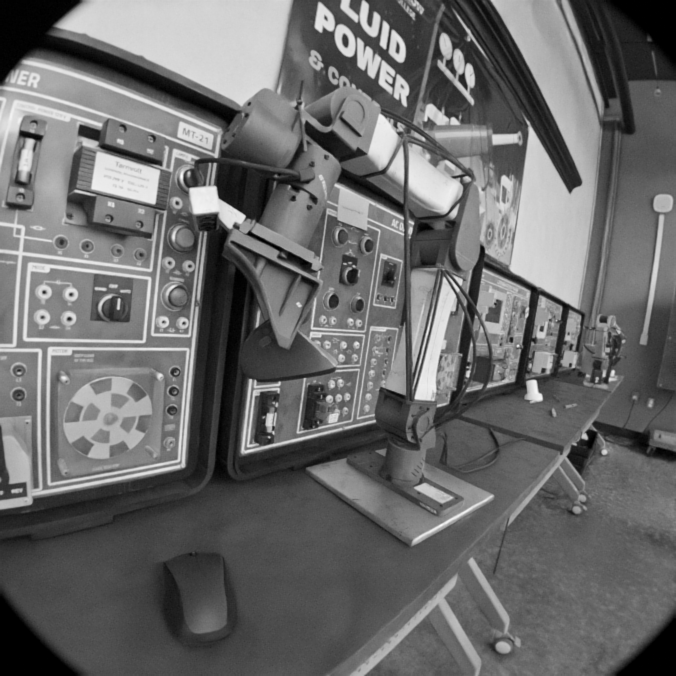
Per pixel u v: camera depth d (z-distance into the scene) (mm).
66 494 367
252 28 773
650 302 3838
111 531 379
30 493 306
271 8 795
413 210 535
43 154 302
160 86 368
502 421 1104
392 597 353
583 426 1195
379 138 412
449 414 1007
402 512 504
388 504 521
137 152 325
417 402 527
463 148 1564
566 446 954
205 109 412
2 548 303
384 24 1081
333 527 464
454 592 1351
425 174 482
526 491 652
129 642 251
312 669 261
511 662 1029
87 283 354
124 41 593
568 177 2932
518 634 1151
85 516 361
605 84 3806
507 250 2154
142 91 357
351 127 374
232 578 348
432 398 557
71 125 314
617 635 1119
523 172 2164
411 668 994
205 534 409
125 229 338
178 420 454
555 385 2048
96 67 318
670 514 2121
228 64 753
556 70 2472
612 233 4115
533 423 1125
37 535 331
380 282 713
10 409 317
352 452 716
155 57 642
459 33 1408
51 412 346
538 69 2173
